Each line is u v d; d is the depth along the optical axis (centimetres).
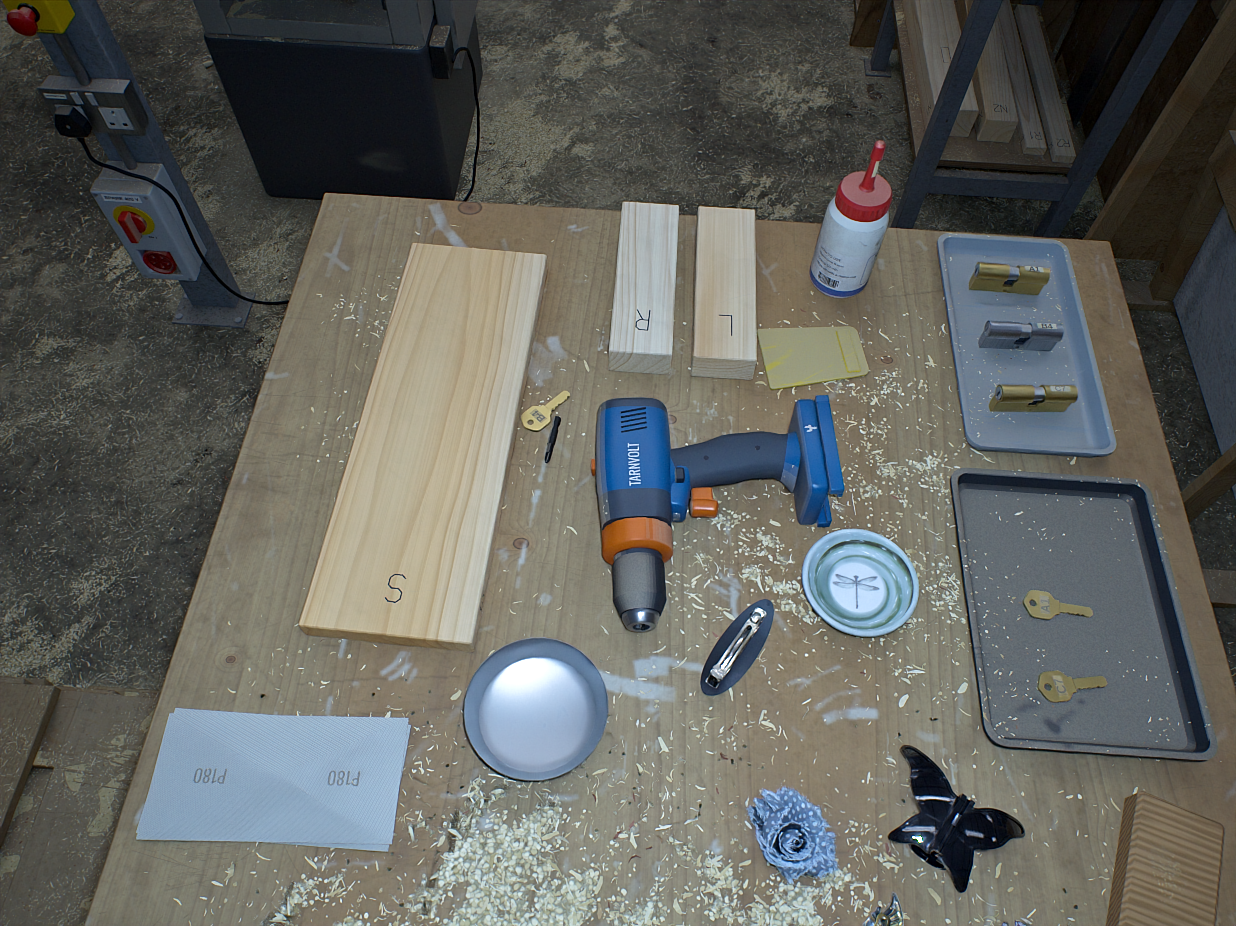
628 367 88.8
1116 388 89.7
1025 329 88.9
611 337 87.7
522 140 235.5
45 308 204.8
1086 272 97.5
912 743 71.7
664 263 92.6
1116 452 85.9
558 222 99.7
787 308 94.1
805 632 76.2
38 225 217.6
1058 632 76.3
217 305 204.7
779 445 79.5
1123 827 68.1
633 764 70.5
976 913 65.6
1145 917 63.4
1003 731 72.0
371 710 72.2
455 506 79.1
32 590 170.5
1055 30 250.6
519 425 86.2
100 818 124.1
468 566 76.3
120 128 158.9
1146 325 208.5
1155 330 207.8
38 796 129.0
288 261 213.3
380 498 79.4
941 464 84.9
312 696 72.7
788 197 227.3
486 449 82.2
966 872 64.3
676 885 66.2
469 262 93.5
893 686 74.0
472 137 236.2
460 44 200.1
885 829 68.4
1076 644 75.8
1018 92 212.3
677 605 77.2
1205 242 193.4
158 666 163.6
